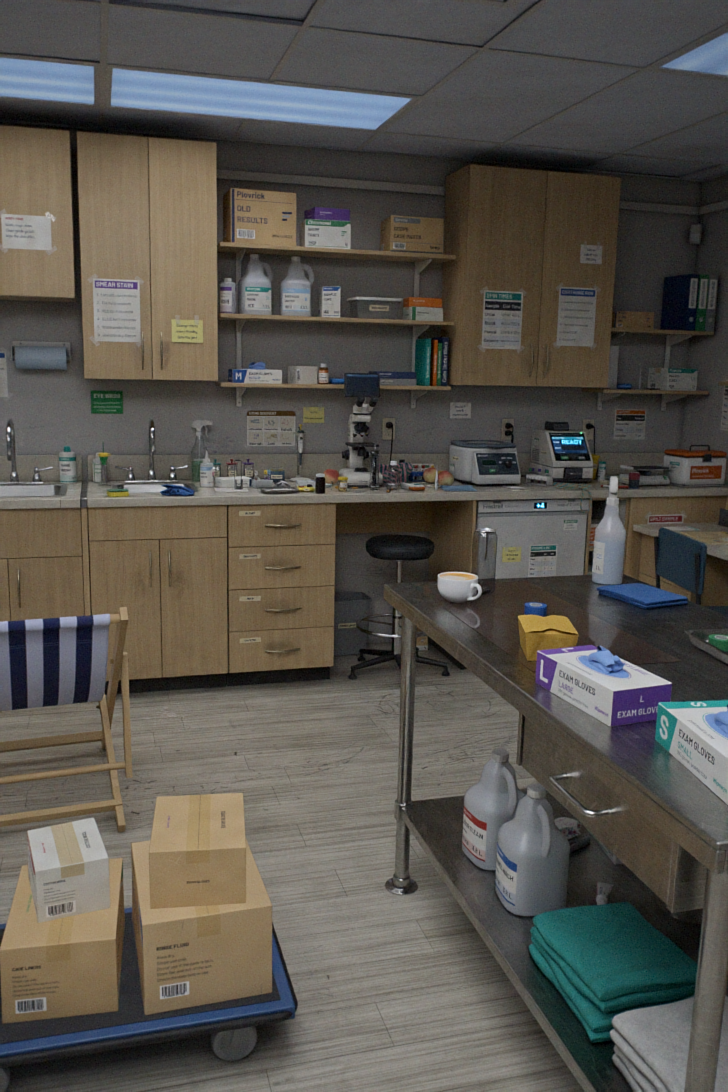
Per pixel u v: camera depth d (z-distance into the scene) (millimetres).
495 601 2444
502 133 4265
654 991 1778
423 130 4244
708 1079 1338
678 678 1864
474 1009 2230
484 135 4310
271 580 4309
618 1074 1677
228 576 4262
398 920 2584
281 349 4741
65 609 4082
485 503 4536
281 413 4800
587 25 2898
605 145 4443
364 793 3351
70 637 2907
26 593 4025
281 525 4239
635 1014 1680
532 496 4560
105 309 4169
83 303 4141
